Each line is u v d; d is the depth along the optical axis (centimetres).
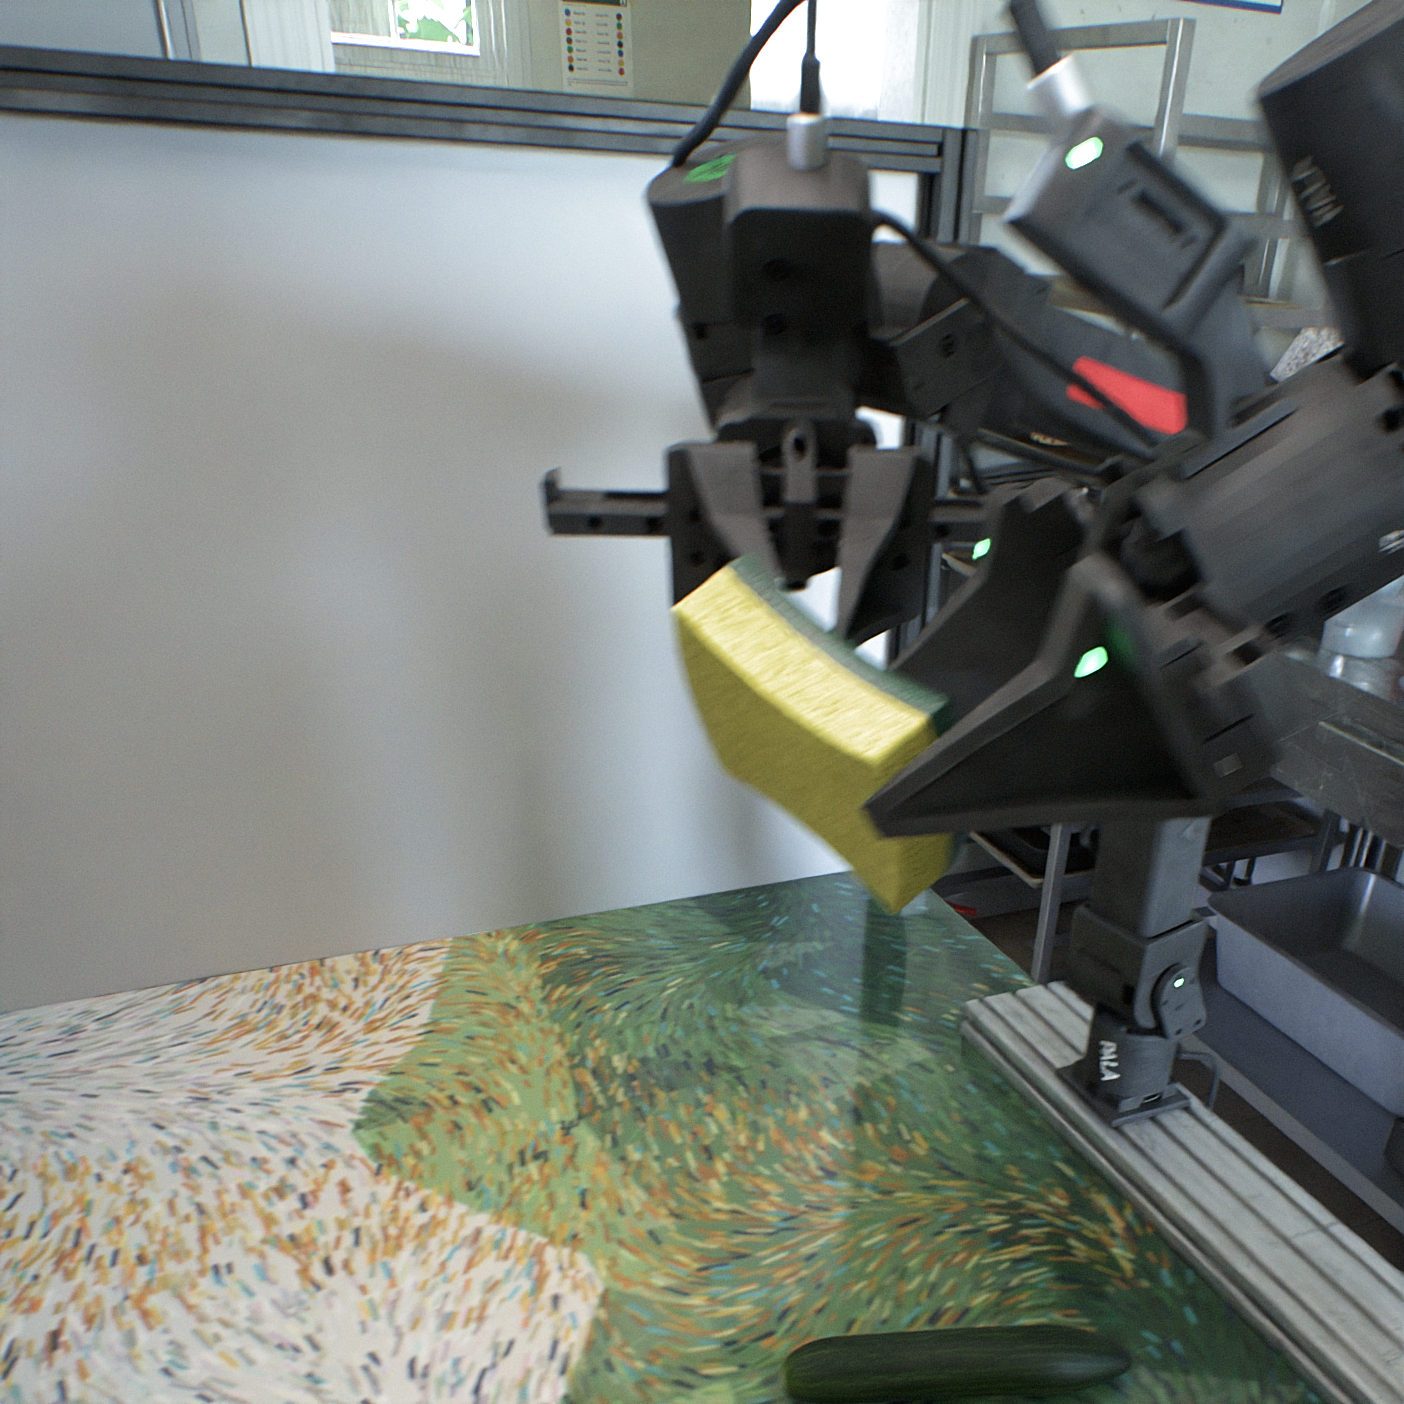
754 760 39.3
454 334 92.8
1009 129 216.1
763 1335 78.6
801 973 113.9
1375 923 243.2
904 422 110.6
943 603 254.7
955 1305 81.6
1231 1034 222.1
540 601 104.6
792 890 126.7
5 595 88.7
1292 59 31.2
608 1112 95.9
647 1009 107.7
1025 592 39.2
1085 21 219.1
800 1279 82.7
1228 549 32.1
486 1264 82.2
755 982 112.2
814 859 128.5
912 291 52.6
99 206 80.9
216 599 94.4
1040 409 59.1
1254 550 32.1
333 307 88.8
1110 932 85.8
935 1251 85.6
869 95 243.5
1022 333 52.7
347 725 102.7
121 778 97.4
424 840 110.1
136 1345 75.1
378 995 107.1
